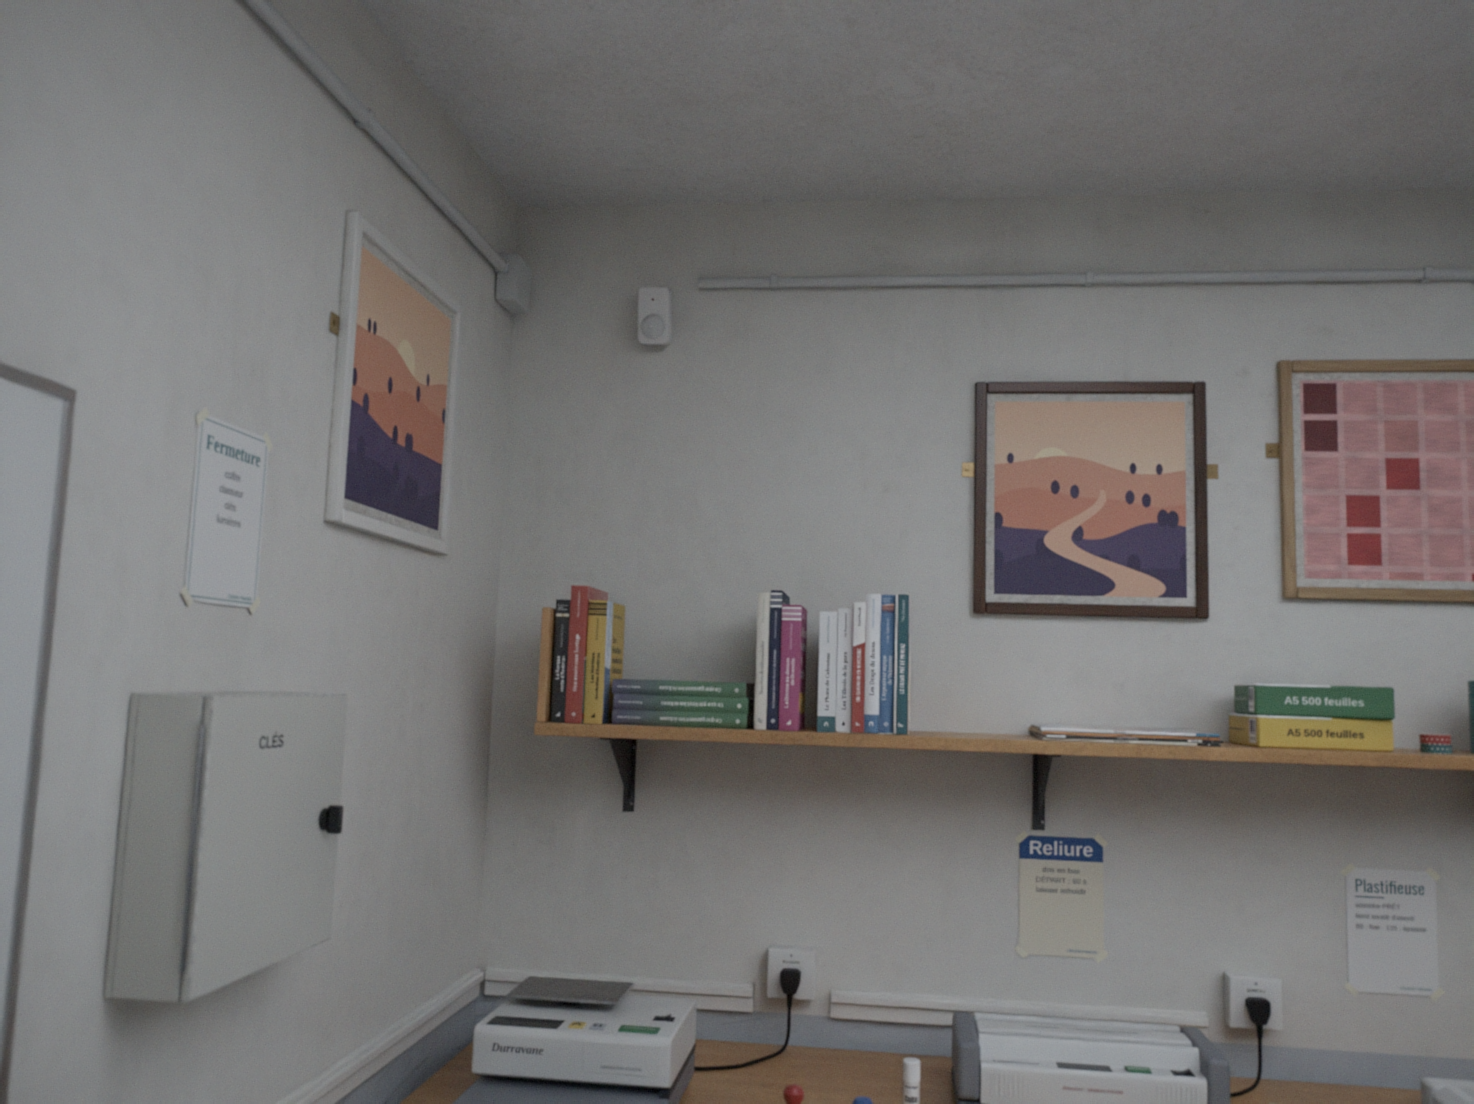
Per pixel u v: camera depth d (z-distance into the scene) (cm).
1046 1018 193.4
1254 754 187.5
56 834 109.4
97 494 114.3
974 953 212.1
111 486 116.3
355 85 167.0
